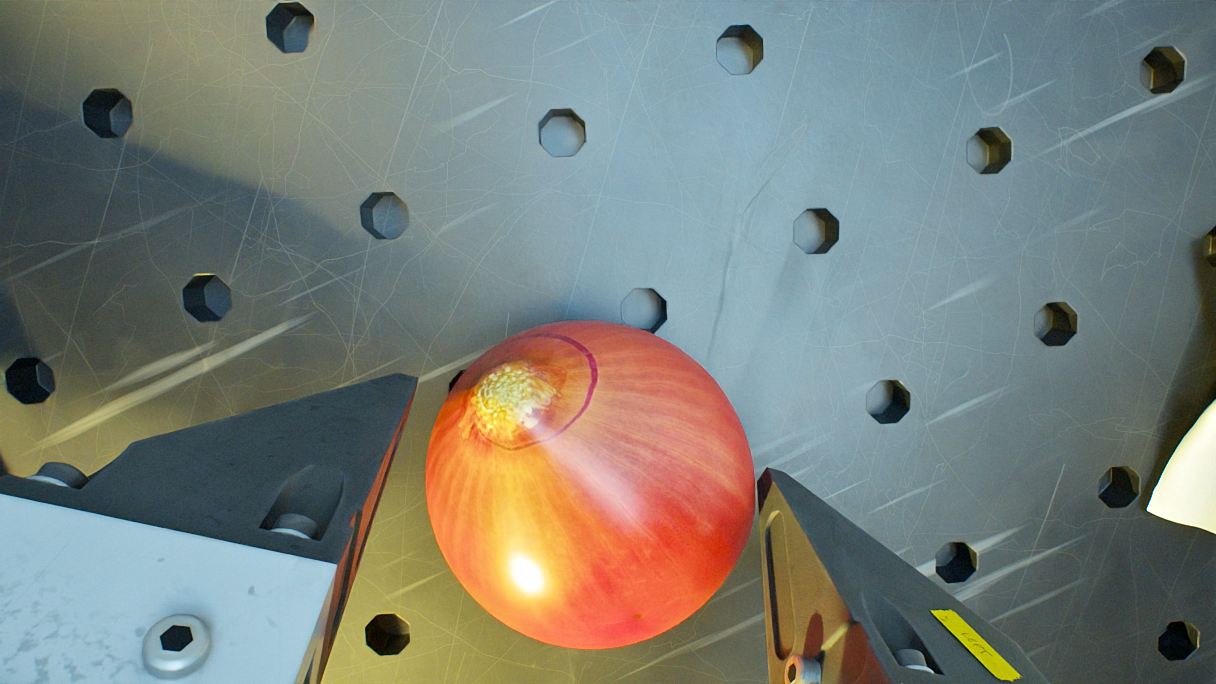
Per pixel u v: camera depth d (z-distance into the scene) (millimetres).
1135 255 214
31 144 196
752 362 212
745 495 157
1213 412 207
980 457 219
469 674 219
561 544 140
